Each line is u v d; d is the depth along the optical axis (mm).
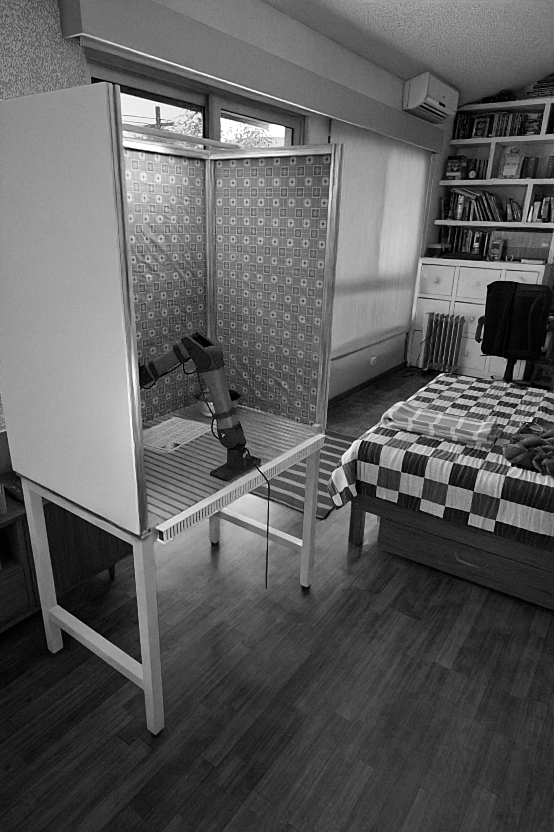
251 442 1941
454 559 2389
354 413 4483
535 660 1989
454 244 5795
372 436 2526
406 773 1568
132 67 2373
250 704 1776
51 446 1499
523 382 5051
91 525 2116
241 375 2269
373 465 2446
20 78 1958
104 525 1477
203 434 2000
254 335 2168
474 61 4370
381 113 3975
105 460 1356
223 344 2281
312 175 1826
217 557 2537
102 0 2015
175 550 2581
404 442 2468
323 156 1784
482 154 5683
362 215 4291
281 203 1927
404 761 1603
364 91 3952
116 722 1699
